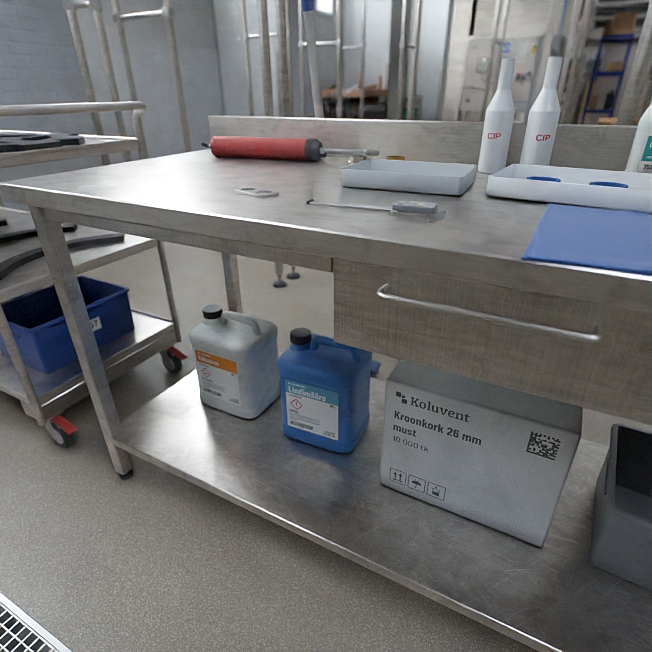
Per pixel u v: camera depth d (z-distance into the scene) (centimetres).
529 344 57.5
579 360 55.3
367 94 791.4
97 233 173.6
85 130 368.6
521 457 89.9
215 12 580.9
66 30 338.9
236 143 122.9
